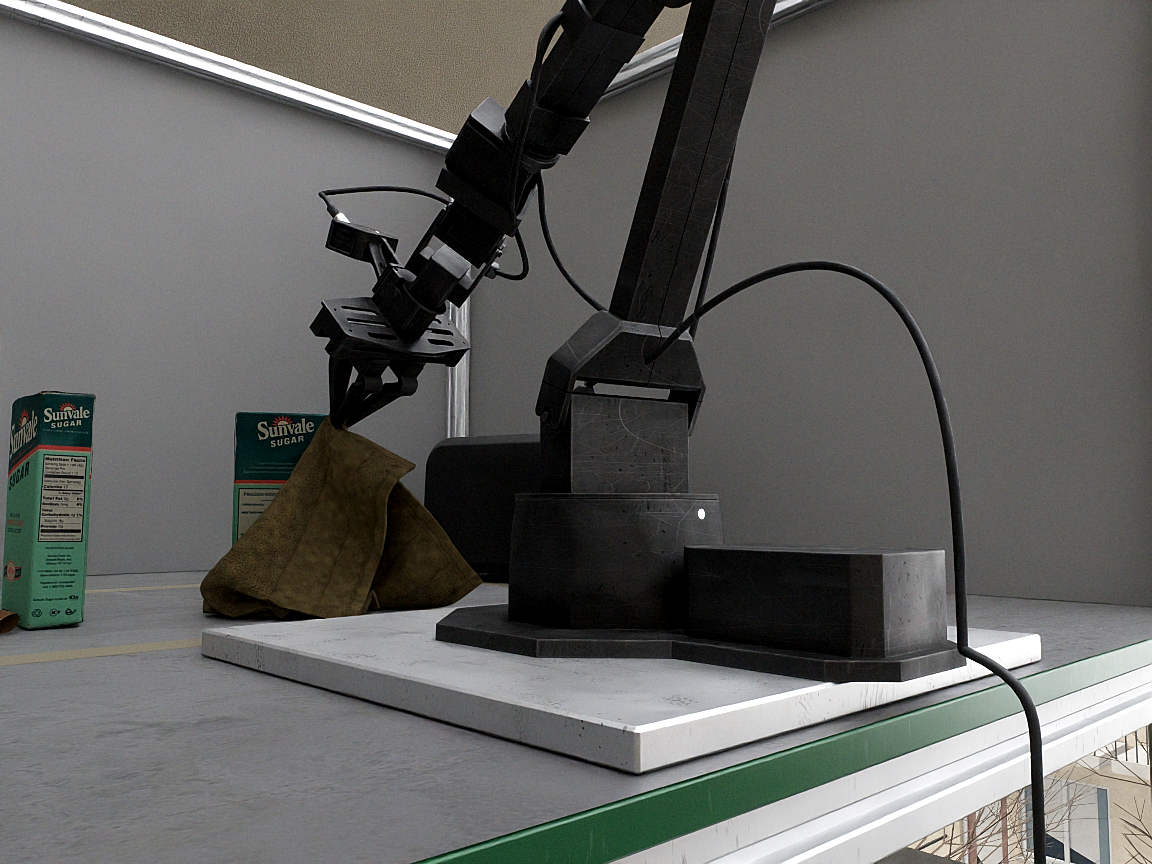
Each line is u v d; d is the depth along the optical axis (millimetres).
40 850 250
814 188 1174
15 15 1208
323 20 1685
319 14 1680
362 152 1565
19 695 455
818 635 426
